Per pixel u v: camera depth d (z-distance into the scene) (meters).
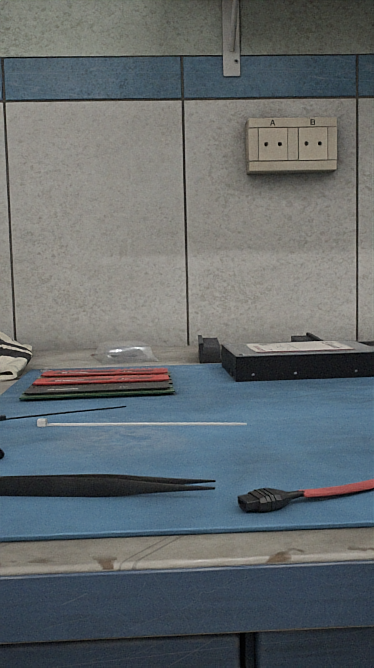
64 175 0.993
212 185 1.004
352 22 0.992
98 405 0.576
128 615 0.276
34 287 1.005
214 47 0.986
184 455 0.418
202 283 1.017
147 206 1.002
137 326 1.018
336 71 0.998
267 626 0.279
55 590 0.273
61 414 0.543
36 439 0.466
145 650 0.292
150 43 0.981
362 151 1.010
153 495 0.347
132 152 0.994
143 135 0.993
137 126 0.991
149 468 0.393
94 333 1.016
